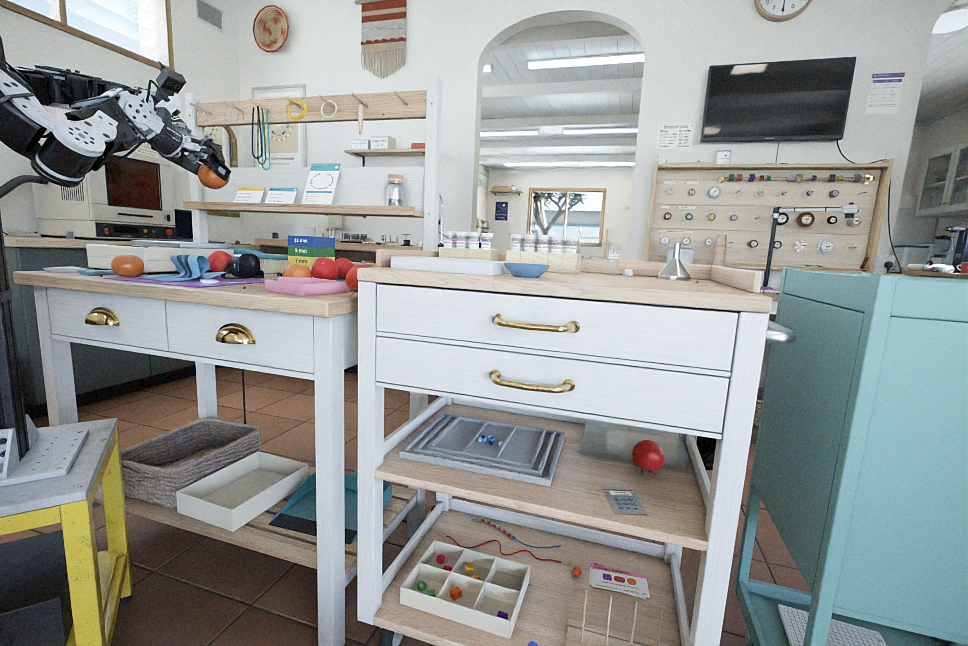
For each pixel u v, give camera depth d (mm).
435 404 1167
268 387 2700
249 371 3001
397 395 2675
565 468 912
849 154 2497
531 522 1234
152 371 2545
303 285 874
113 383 2353
